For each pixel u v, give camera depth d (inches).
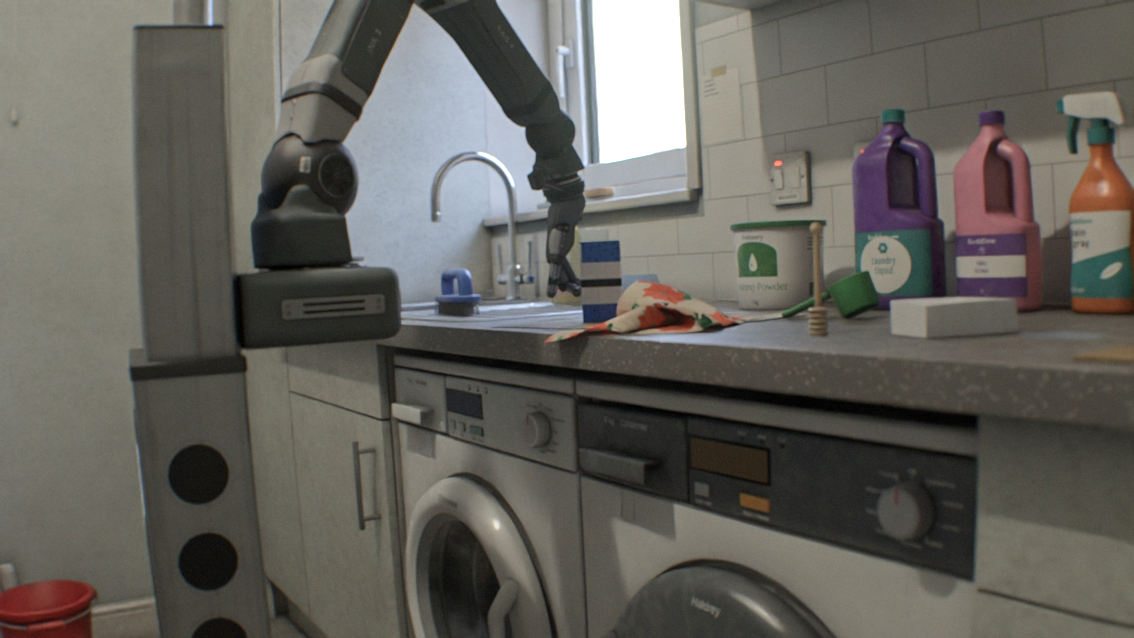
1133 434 22.54
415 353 66.01
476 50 49.71
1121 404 21.34
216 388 35.64
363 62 42.20
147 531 36.92
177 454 35.01
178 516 35.09
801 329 38.91
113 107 93.72
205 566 35.60
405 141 92.06
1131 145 42.18
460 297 65.35
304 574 87.99
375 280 39.42
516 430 52.27
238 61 95.63
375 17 42.70
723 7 66.47
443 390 59.93
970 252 44.34
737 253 55.62
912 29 52.70
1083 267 39.62
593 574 47.12
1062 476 24.42
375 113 90.18
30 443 90.06
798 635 33.70
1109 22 42.30
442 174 82.11
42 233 90.22
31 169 89.23
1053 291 46.73
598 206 79.65
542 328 47.04
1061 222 45.98
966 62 49.87
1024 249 42.18
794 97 61.20
